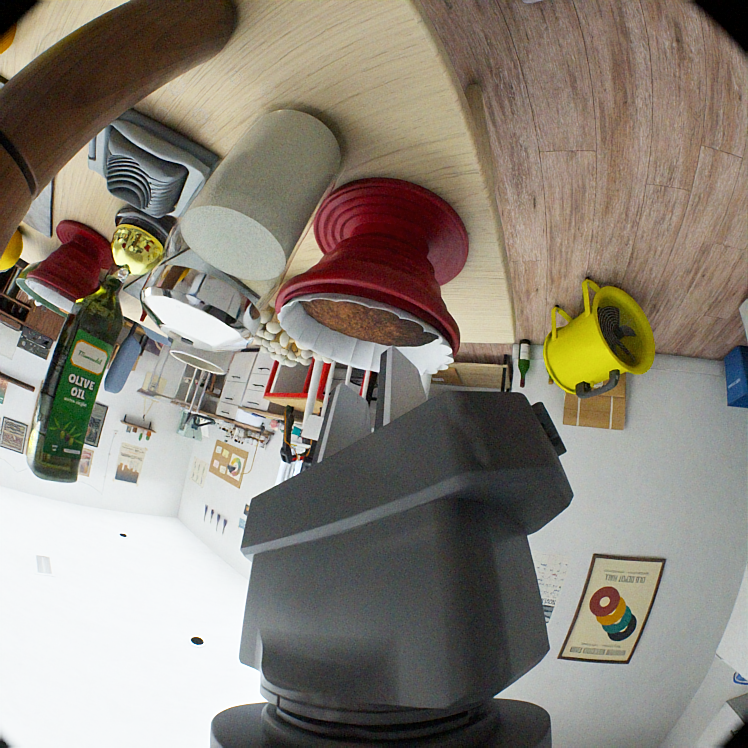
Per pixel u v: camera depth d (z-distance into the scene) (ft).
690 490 3.001
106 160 0.401
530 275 3.661
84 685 1.741
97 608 4.070
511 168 2.226
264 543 0.274
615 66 0.760
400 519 0.189
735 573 1.703
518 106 1.564
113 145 0.326
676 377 3.712
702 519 2.658
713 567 2.131
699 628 1.738
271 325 0.930
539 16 0.683
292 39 0.231
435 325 0.502
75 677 1.757
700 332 2.896
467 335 1.062
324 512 0.236
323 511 0.238
